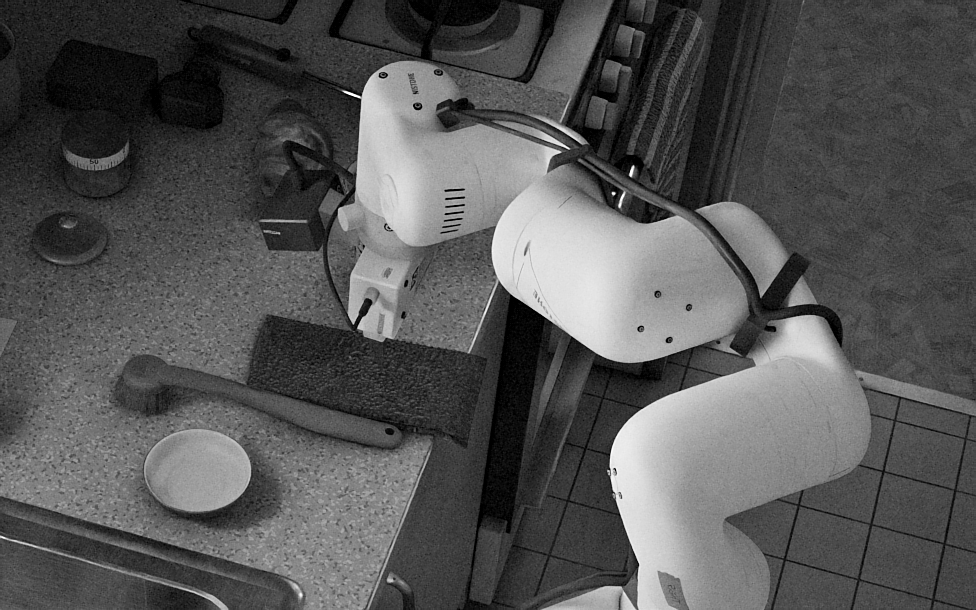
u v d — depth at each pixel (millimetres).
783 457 1407
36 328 2014
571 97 2298
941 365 3273
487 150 1647
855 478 3134
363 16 2363
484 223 1667
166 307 2036
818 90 3634
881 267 3392
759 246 1444
